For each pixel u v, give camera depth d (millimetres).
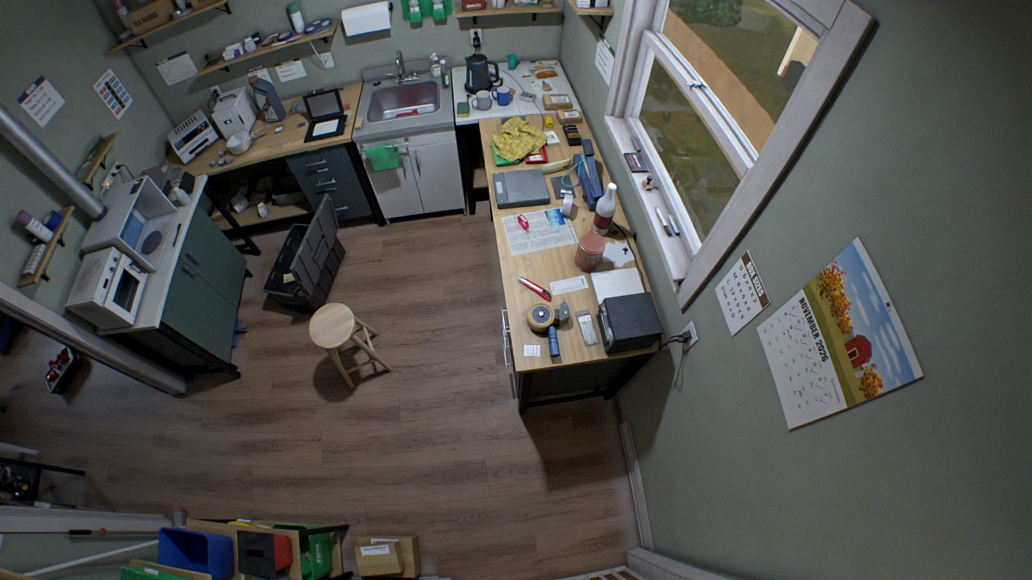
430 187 2603
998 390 286
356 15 1889
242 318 2535
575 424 2186
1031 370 244
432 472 2059
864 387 547
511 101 2220
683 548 1358
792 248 752
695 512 1275
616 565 1771
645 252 1642
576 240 1712
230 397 2241
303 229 2627
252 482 1973
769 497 838
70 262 1364
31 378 2187
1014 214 259
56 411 2061
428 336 2469
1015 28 206
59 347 2364
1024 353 254
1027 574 207
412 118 2162
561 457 2094
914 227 423
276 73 2197
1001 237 279
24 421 1977
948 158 340
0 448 1665
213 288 2132
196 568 1202
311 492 1973
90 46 1355
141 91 1859
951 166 338
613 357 1457
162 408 2167
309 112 2121
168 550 1117
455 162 2440
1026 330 252
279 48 1874
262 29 1893
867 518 500
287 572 1253
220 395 2244
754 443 930
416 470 2064
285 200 2673
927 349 410
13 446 1654
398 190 2580
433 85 2379
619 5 1380
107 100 1562
